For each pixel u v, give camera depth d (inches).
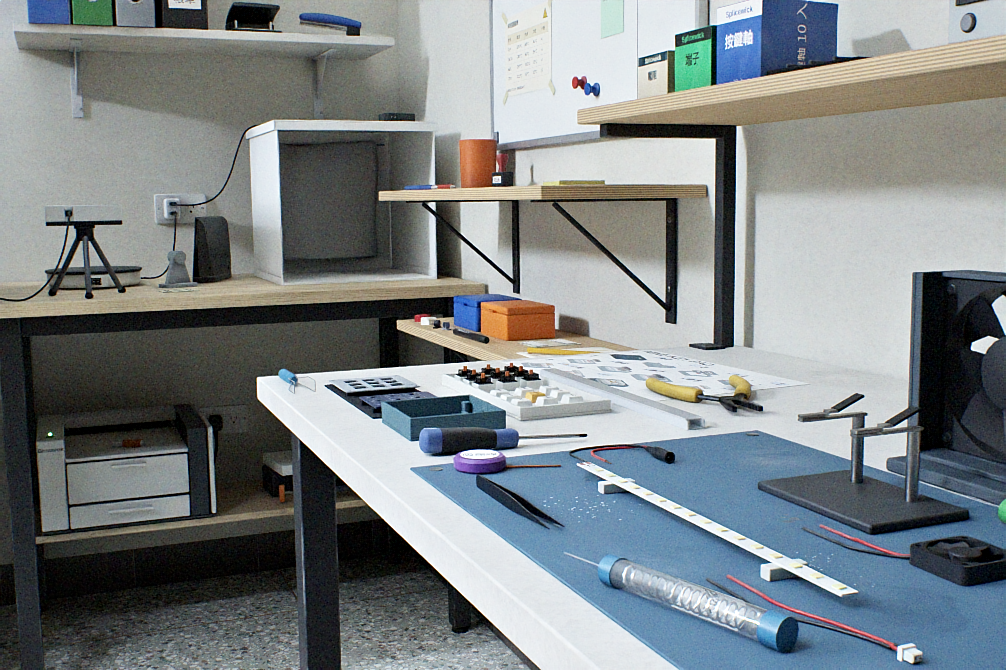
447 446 32.76
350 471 32.86
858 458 27.85
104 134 99.53
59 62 97.46
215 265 94.28
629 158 66.56
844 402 27.66
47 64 97.11
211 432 91.61
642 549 23.67
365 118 108.41
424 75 101.76
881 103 41.85
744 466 30.79
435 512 26.95
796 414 38.37
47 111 97.53
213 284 91.53
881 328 46.88
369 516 113.02
